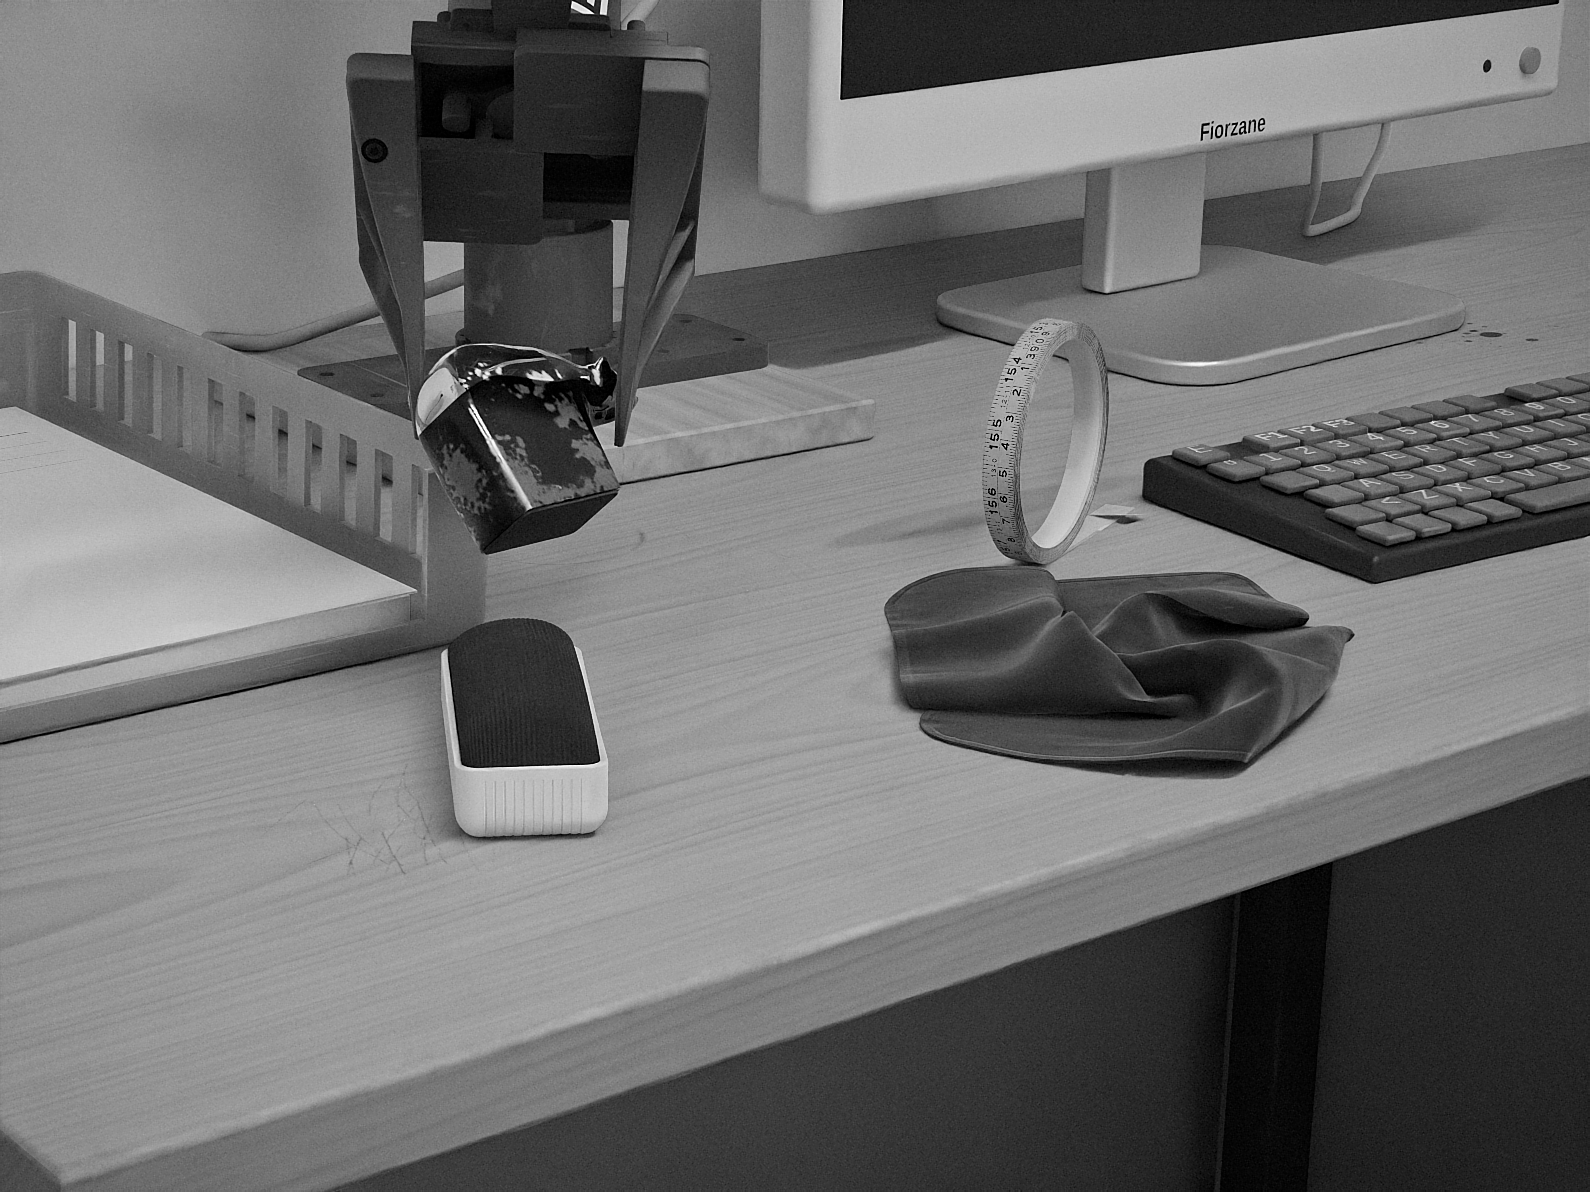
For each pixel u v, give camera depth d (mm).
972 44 1435
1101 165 1515
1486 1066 1942
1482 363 1542
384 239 1044
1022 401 1181
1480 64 1692
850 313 1608
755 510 1287
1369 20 1620
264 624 1099
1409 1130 2001
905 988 925
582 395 1066
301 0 1501
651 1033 869
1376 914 1990
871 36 1392
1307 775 1028
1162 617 1135
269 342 1497
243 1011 850
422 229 1071
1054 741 1047
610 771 1018
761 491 1312
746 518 1277
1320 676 1075
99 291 1475
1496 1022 1930
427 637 1116
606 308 1380
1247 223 1838
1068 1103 2038
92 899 915
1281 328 1548
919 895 932
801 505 1295
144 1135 784
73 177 1453
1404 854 1963
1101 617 1165
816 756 1034
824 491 1314
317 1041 834
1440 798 1059
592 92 1039
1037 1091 2017
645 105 1024
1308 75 1599
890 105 1411
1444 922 1948
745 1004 888
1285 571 1228
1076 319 1555
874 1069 1921
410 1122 825
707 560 1224
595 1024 856
